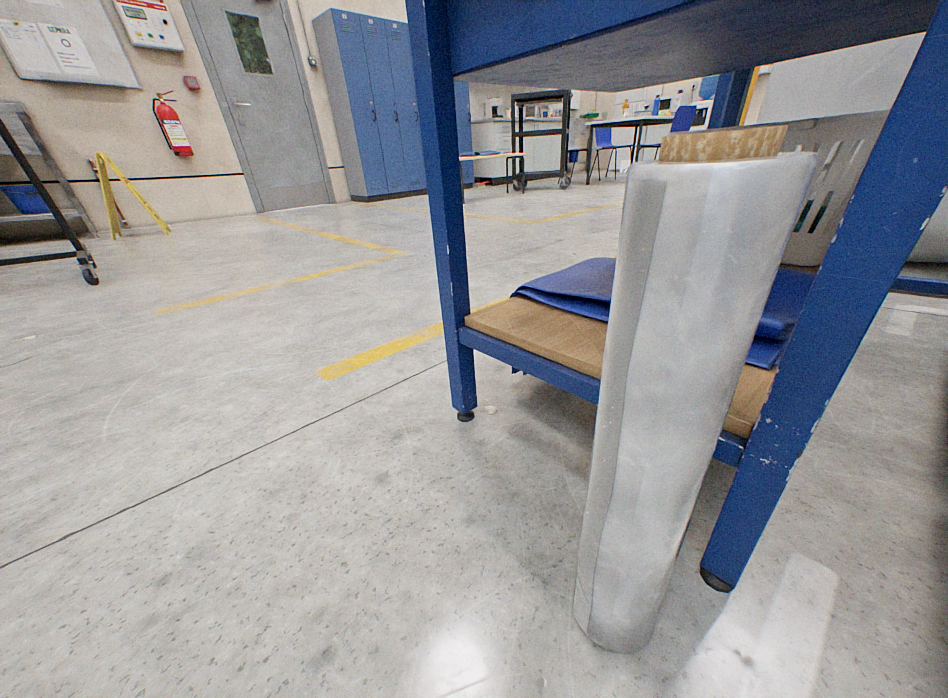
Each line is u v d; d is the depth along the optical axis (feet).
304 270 6.501
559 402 2.758
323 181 15.568
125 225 12.071
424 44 1.587
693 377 0.757
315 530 1.915
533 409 2.702
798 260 2.673
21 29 9.927
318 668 1.400
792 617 1.468
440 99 1.690
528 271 5.697
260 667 1.417
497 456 2.309
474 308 4.485
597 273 2.614
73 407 3.063
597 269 2.675
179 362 3.666
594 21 1.201
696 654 1.375
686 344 0.727
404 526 1.908
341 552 1.800
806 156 0.583
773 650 1.380
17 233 10.899
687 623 1.461
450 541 1.820
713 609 1.499
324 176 15.519
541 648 1.412
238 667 1.423
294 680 1.374
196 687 1.382
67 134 10.898
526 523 1.885
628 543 1.049
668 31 1.231
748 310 0.694
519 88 20.630
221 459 2.420
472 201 13.988
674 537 1.028
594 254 6.366
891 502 1.892
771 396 1.126
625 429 0.894
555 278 2.541
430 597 1.595
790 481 2.024
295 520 1.976
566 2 1.241
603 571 1.170
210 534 1.933
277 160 14.261
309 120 14.532
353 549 1.811
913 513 1.837
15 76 10.104
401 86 14.856
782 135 0.616
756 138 0.596
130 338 4.254
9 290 6.203
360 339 3.901
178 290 5.833
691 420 0.811
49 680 1.446
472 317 2.204
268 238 9.483
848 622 1.451
